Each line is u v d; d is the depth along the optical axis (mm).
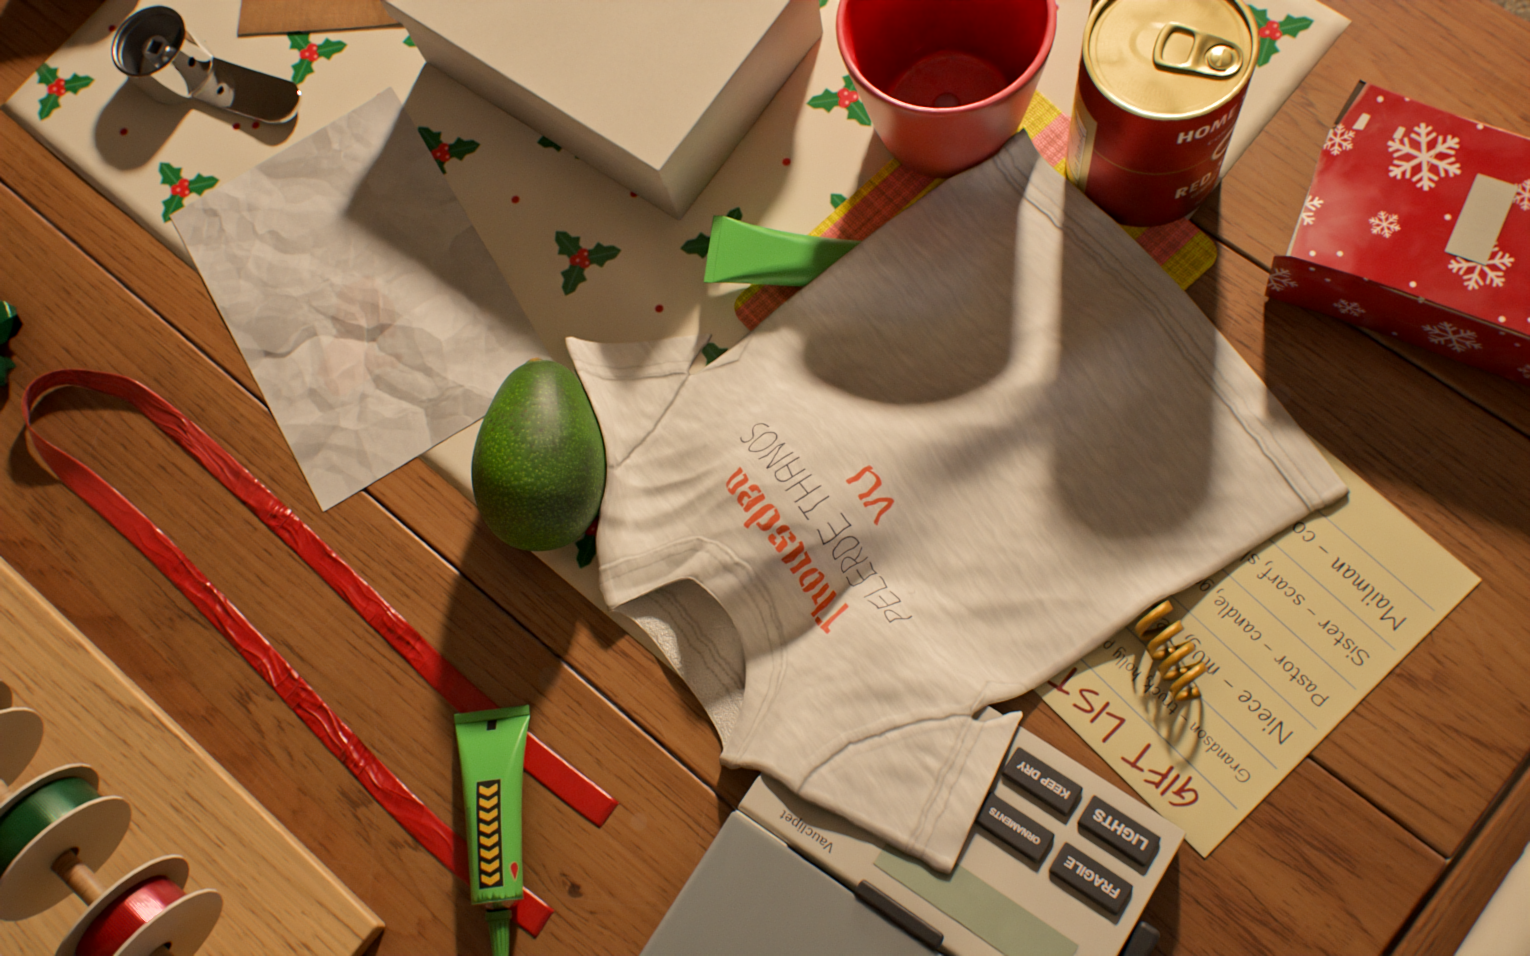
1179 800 773
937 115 791
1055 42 903
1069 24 905
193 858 814
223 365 912
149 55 951
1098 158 817
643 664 828
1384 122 812
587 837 806
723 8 859
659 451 857
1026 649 800
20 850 726
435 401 887
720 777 806
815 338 862
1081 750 787
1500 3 1697
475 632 845
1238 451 816
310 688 847
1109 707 790
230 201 942
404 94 949
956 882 734
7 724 768
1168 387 830
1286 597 795
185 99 963
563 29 868
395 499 874
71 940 712
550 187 918
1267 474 810
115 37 954
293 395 900
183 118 963
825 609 808
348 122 948
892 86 897
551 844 807
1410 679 777
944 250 855
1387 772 766
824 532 796
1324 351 831
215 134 957
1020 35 851
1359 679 779
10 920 747
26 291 942
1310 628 789
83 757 838
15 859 719
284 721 844
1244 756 775
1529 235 783
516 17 874
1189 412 826
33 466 908
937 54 899
